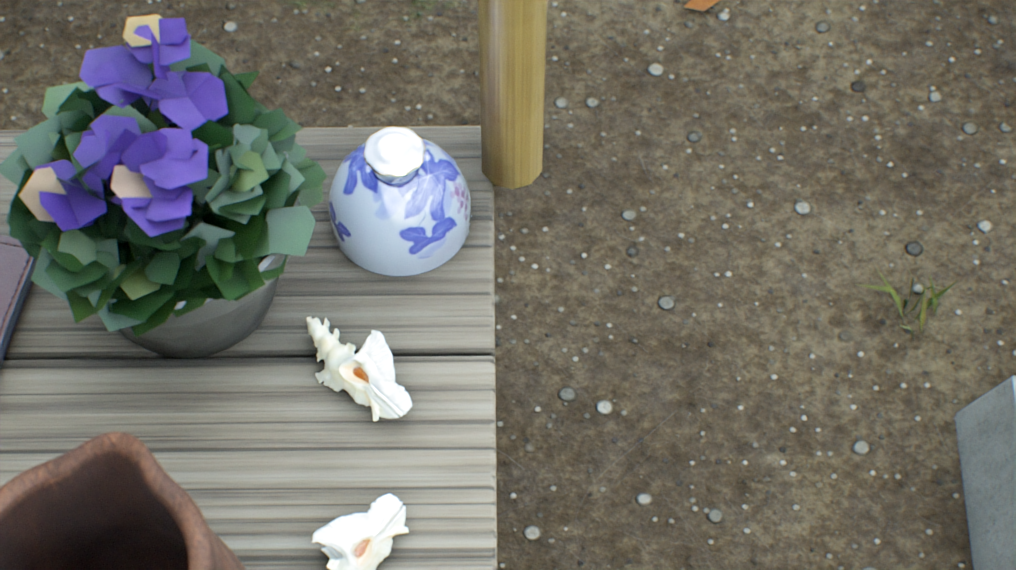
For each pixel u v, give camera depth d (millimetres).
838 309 2435
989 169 2512
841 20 2614
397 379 1152
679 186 2516
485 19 1066
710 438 2368
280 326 1169
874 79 2574
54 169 1036
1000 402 2295
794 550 2305
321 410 1145
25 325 1174
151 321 1050
